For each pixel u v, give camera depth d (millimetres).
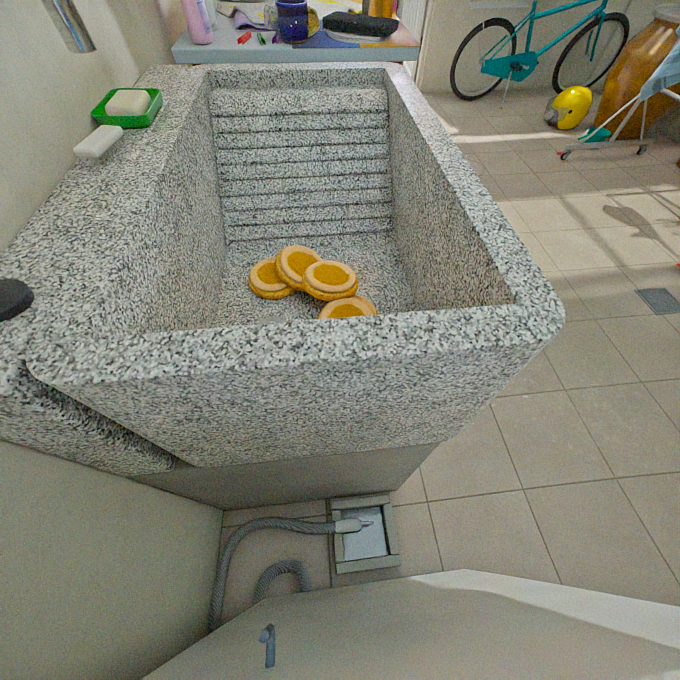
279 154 688
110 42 558
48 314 279
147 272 370
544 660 198
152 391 264
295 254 628
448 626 292
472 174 431
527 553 841
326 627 351
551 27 2570
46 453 362
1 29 359
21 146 367
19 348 259
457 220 406
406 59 809
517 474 955
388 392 320
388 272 680
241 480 582
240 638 359
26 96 382
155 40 729
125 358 254
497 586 461
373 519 878
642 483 947
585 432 1034
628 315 1329
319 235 718
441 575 675
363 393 315
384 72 700
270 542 847
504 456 986
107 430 344
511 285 307
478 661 207
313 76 694
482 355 277
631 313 1335
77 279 305
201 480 548
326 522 816
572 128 2375
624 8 2539
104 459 396
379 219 727
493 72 2508
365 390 310
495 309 289
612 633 231
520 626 267
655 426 1050
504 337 271
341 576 806
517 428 1039
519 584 456
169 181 448
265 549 838
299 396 304
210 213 615
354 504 859
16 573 323
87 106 482
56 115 422
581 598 338
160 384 256
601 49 2731
